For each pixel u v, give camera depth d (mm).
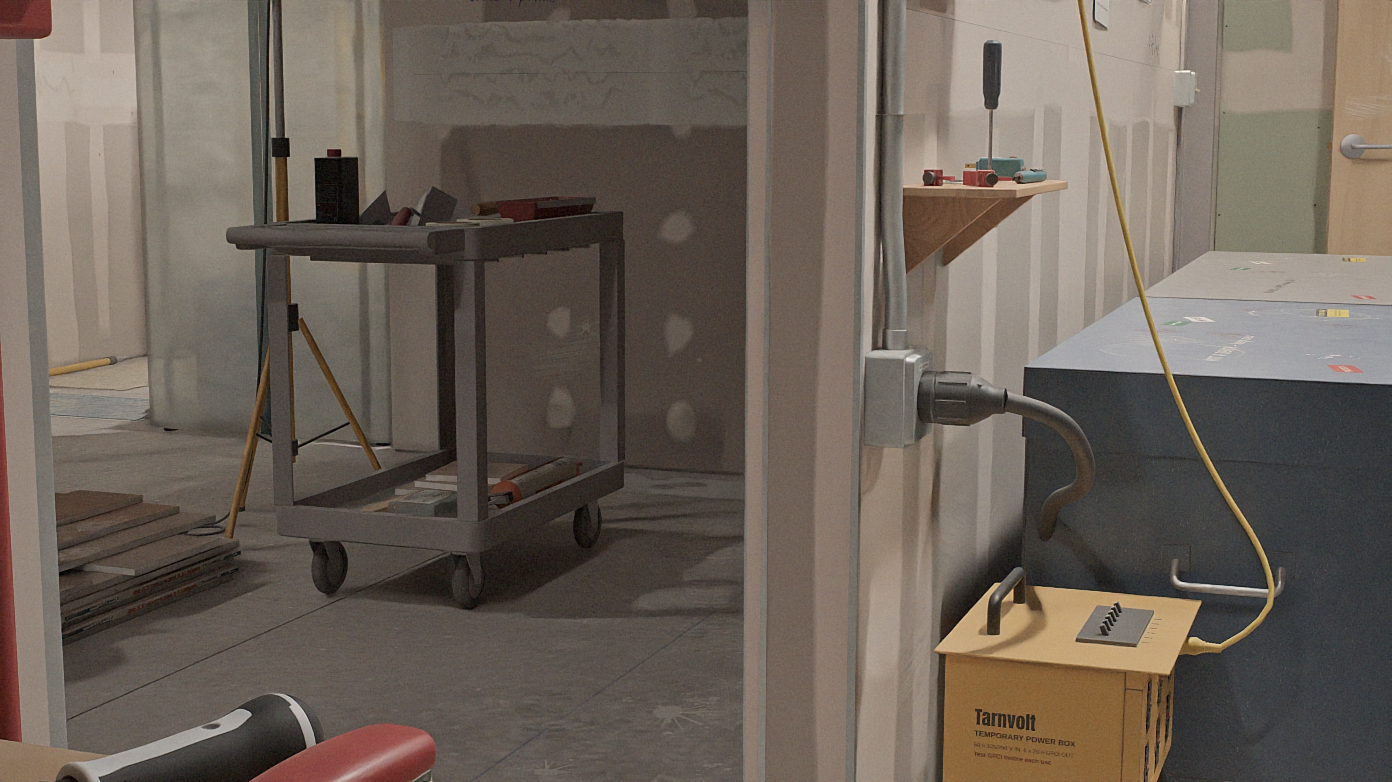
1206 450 2749
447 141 5966
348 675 3690
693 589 4381
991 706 2459
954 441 2919
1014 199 2734
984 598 2732
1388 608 2695
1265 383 2707
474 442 4032
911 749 2762
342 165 4180
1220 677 2793
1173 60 5314
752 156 2391
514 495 4407
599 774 3134
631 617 4131
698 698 3550
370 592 4344
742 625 4067
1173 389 2720
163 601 4207
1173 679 2732
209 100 6319
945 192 2429
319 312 6283
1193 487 2769
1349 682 2728
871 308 2414
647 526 5063
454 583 4148
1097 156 4109
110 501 4575
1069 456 2827
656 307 5793
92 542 4272
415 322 6093
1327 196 6600
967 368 2979
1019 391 3401
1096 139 4084
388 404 6242
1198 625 2794
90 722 3393
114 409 7063
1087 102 3940
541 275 5914
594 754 3233
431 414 6119
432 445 6133
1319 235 6627
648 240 5772
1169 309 3699
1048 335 3651
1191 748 2822
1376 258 5141
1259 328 3360
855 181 2349
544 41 5800
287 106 6213
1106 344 3108
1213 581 2777
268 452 6180
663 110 5695
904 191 2447
